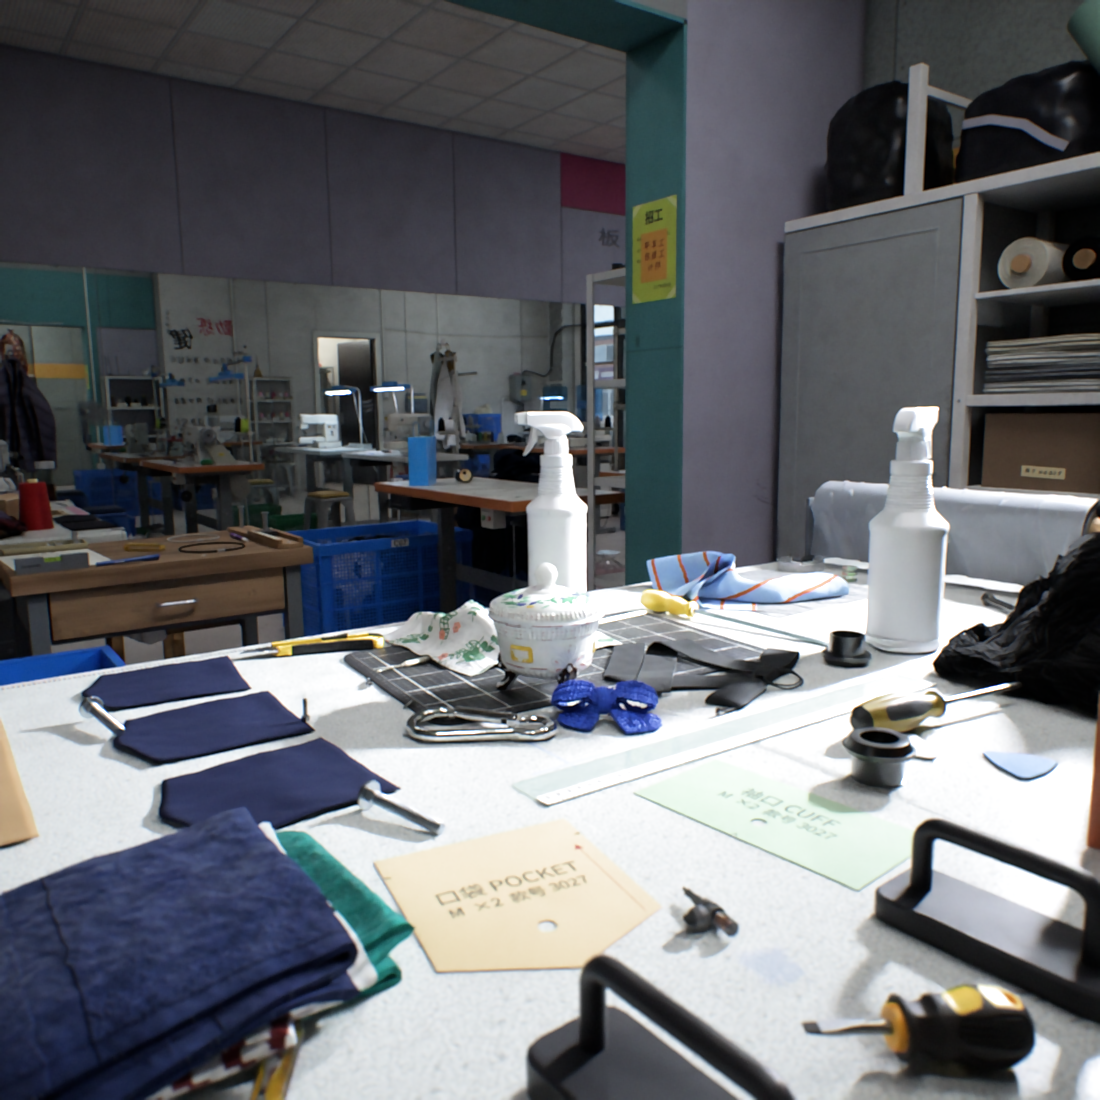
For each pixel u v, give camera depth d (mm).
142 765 757
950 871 569
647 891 550
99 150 6527
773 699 908
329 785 704
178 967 398
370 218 7776
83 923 429
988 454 2439
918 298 2518
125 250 6699
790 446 2931
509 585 4038
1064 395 2229
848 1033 396
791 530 2961
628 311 2915
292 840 570
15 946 421
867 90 2689
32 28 5896
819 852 593
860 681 964
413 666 1032
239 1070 383
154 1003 380
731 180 2779
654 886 555
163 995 384
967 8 2773
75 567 2089
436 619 1117
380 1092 390
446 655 1037
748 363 2915
